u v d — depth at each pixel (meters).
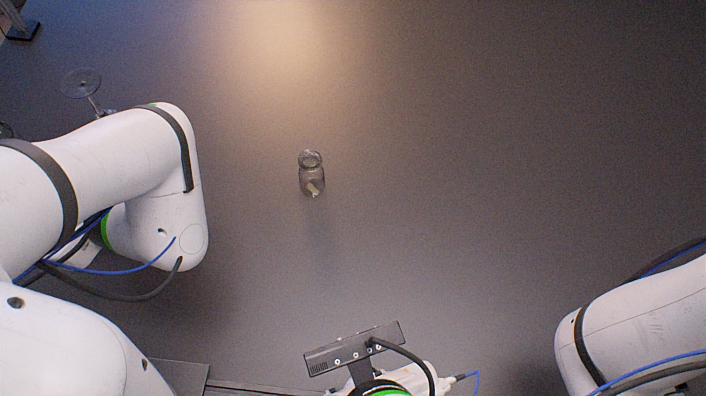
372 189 1.064
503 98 1.183
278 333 0.923
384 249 1.002
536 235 1.023
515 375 0.896
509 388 0.886
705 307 0.482
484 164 1.098
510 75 1.216
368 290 0.963
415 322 0.937
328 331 0.926
